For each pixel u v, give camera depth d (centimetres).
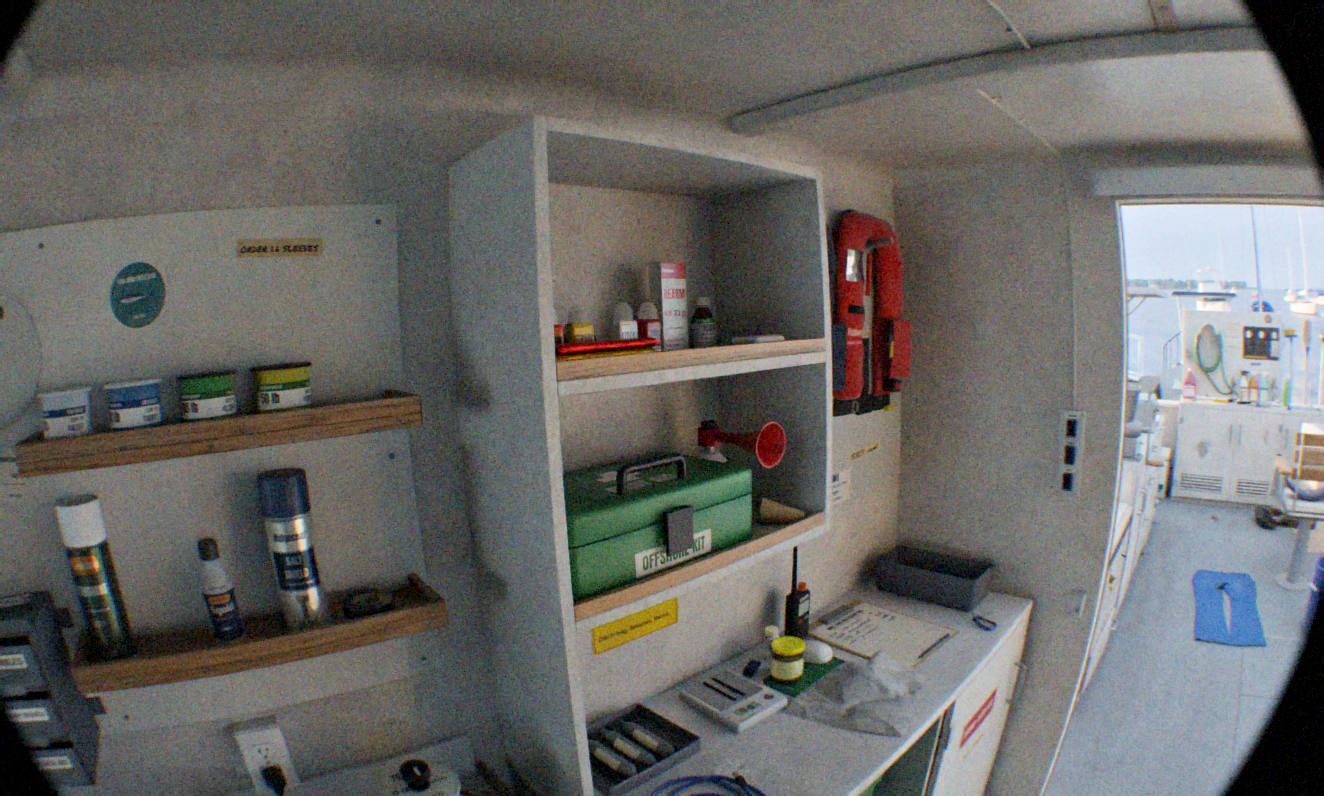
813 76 91.5
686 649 121.8
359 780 78.1
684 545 86.6
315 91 72.8
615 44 79.0
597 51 81.2
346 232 77.2
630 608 79.7
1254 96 58.1
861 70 87.4
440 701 89.0
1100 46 59.7
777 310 109.9
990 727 128.4
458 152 87.7
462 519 91.4
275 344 72.2
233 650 58.2
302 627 67.1
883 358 156.3
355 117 77.2
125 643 52.3
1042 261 132.0
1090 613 124.9
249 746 65.9
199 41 54.5
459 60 79.3
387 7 59.8
